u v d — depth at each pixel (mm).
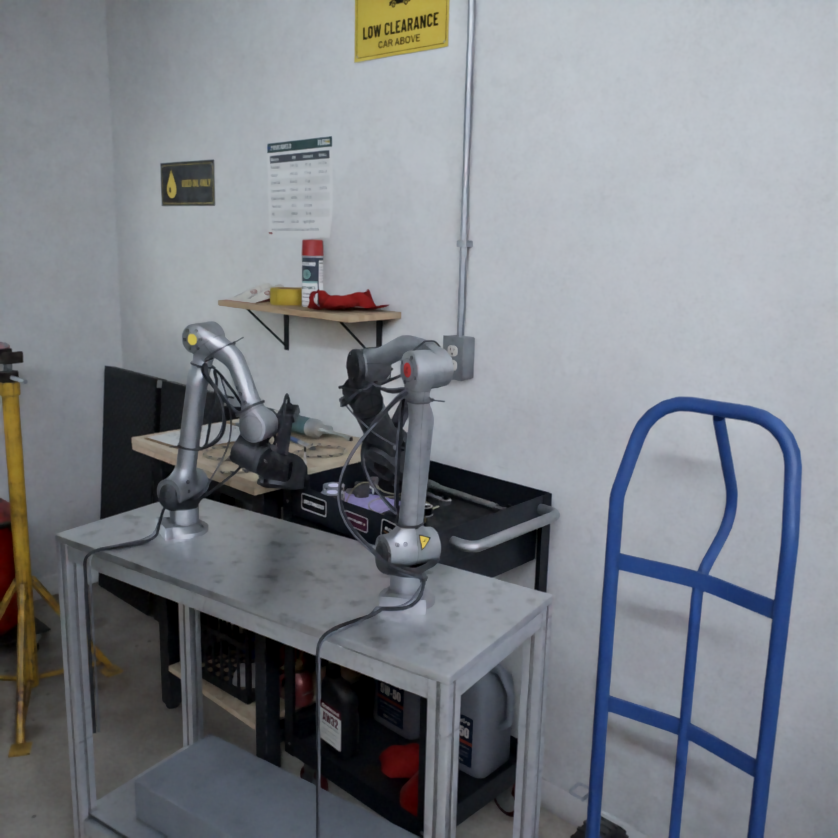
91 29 3344
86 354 3535
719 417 1511
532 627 1591
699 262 1826
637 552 2025
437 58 2248
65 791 2352
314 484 2257
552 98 2024
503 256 2184
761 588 1826
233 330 3054
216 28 2892
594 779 1729
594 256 2001
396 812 2042
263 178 2822
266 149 2791
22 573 2675
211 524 1994
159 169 3254
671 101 1823
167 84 3141
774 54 1667
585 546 2125
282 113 2712
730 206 1765
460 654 1409
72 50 3304
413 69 2311
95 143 3426
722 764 1943
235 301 2690
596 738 1712
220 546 1859
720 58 1740
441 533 1832
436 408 2416
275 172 2771
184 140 3112
